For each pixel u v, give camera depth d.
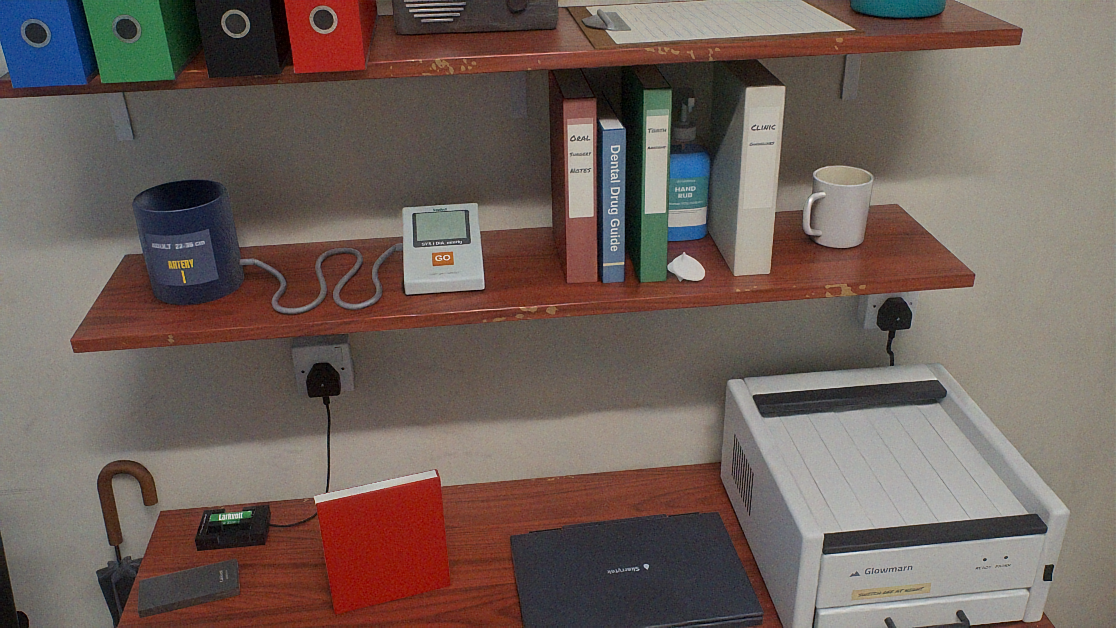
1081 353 1.722
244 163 1.406
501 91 1.398
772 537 1.395
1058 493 1.868
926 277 1.319
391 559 1.416
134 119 1.361
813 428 1.522
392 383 1.599
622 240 1.298
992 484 1.393
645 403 1.671
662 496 1.646
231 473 1.646
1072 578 1.978
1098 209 1.592
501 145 1.435
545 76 1.395
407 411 1.627
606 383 1.644
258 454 1.634
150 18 1.028
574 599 1.408
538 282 1.333
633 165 1.313
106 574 1.642
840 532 1.295
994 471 1.422
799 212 1.523
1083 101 1.502
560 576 1.450
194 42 1.152
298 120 1.386
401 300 1.296
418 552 1.426
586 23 1.223
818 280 1.318
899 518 1.334
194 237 1.258
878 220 1.488
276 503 1.655
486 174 1.453
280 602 1.454
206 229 1.263
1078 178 1.562
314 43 1.058
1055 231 1.602
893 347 1.673
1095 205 1.588
